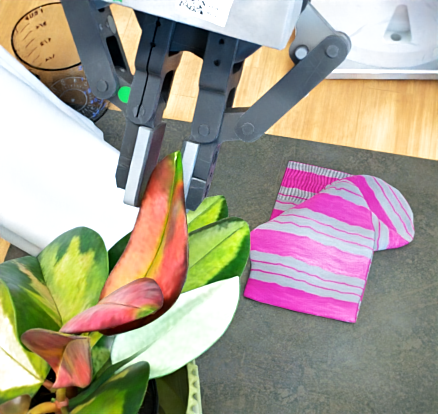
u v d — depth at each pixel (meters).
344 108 0.740
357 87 0.751
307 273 0.649
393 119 0.734
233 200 0.693
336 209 0.666
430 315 0.641
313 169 0.705
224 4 0.300
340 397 0.610
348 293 0.643
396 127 0.729
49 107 0.582
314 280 0.649
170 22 0.369
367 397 0.609
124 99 0.392
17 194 0.536
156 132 0.396
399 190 0.697
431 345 0.629
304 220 0.660
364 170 0.707
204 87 0.376
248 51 0.374
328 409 0.605
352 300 0.639
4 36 0.785
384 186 0.694
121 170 0.402
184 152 0.390
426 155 0.715
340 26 0.734
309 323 0.638
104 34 0.387
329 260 0.653
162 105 0.400
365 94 0.747
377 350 0.627
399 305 0.645
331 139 0.724
